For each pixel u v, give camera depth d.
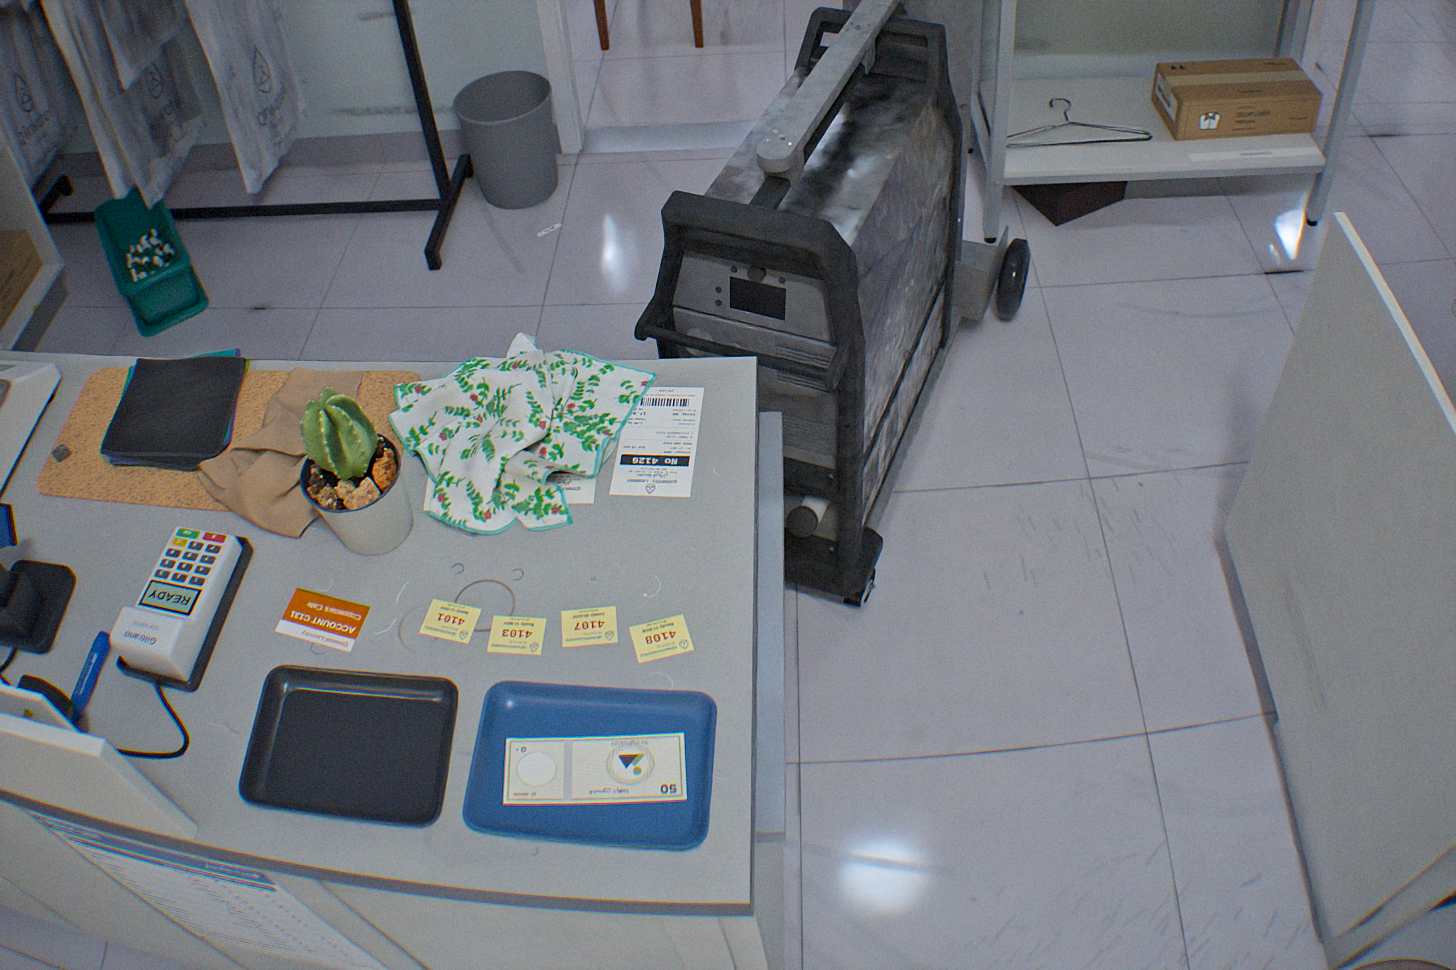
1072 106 2.905
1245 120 2.721
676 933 0.830
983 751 1.700
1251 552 1.769
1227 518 1.898
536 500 1.064
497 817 0.785
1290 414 1.633
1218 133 2.740
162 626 0.865
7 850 0.977
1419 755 1.107
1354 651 1.337
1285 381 1.658
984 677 1.823
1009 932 1.418
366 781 0.806
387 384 1.205
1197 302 2.579
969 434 2.300
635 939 0.866
